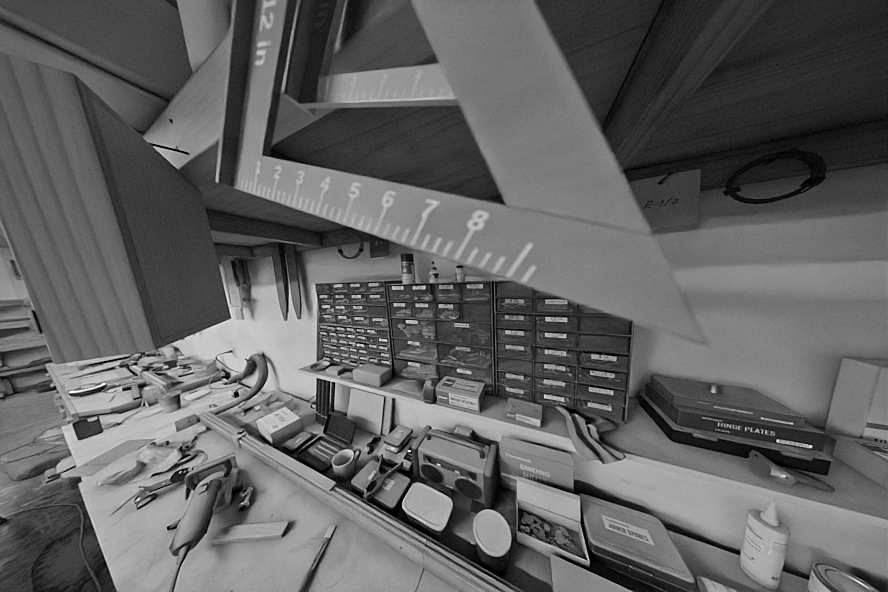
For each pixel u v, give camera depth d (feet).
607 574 1.653
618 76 0.863
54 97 0.528
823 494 1.071
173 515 2.201
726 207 1.547
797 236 1.432
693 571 1.653
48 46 0.716
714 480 1.190
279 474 2.635
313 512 2.181
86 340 0.579
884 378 1.227
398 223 0.330
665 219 1.568
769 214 1.468
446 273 2.605
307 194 0.411
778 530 1.486
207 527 1.941
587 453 1.337
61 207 0.544
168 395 4.452
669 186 1.545
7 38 0.702
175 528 2.080
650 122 0.839
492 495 2.101
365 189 0.349
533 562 1.738
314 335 3.998
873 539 1.503
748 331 1.599
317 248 3.481
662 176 1.557
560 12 0.646
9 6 0.632
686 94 0.712
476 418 1.796
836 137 1.241
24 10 0.651
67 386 5.150
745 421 1.301
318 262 3.607
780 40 0.748
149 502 2.341
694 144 1.345
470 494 2.202
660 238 1.725
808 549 1.650
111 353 0.603
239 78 0.438
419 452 2.441
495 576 1.565
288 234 2.857
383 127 1.100
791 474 1.126
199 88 0.790
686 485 1.916
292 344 4.382
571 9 0.640
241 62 0.429
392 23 0.458
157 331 0.668
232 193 1.806
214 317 1.079
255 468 2.735
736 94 0.973
